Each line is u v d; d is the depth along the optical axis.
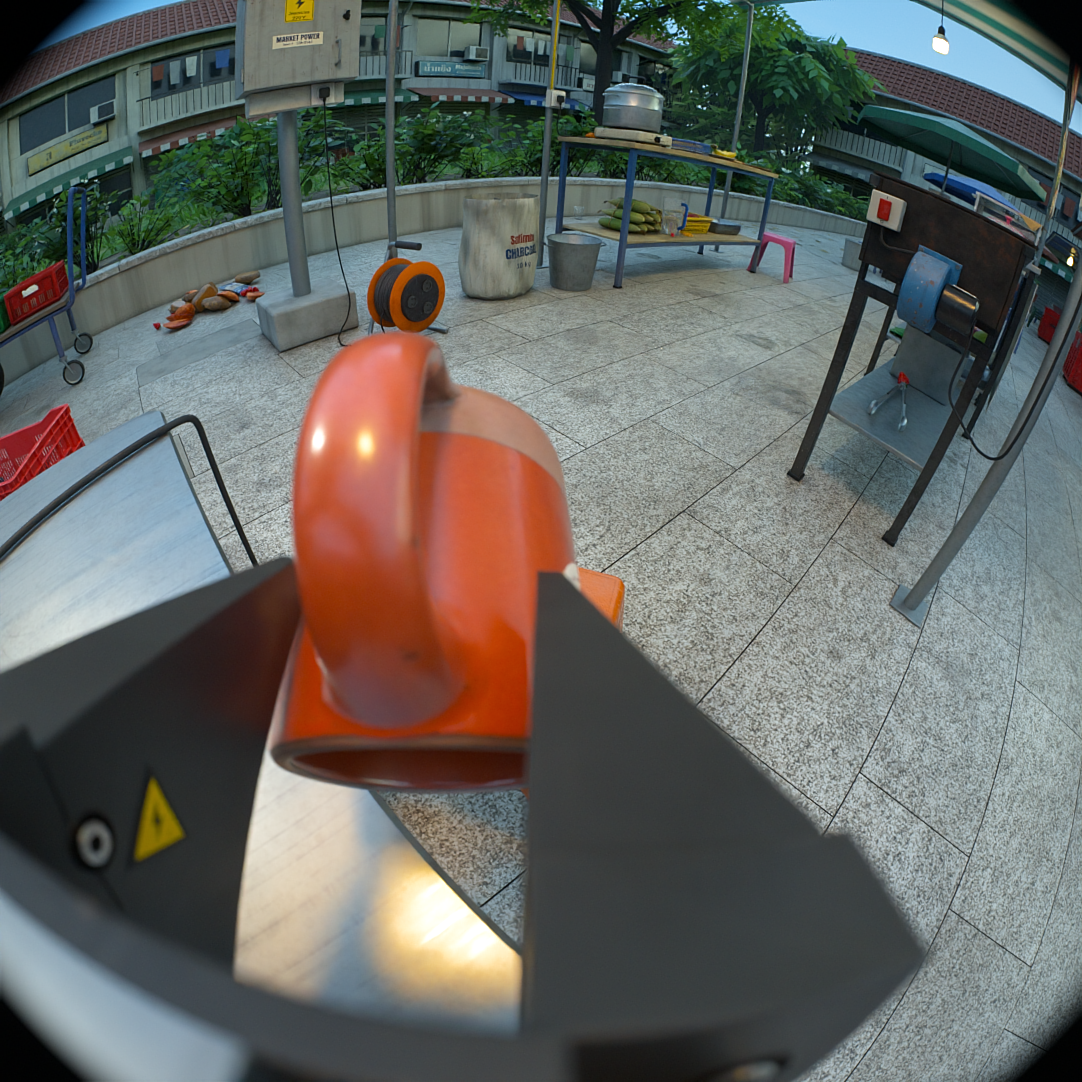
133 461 0.315
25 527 0.244
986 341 1.265
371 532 0.069
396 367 0.079
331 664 0.076
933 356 1.224
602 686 0.059
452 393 0.134
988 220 0.552
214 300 2.037
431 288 1.601
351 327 1.788
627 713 0.053
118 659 0.050
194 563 0.247
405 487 0.071
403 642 0.074
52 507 0.265
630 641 0.071
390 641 0.073
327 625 0.072
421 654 0.077
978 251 0.601
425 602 0.075
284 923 0.130
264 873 0.143
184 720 0.059
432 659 0.079
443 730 0.086
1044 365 0.518
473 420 0.134
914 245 0.704
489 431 0.134
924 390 1.303
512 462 0.132
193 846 0.055
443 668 0.083
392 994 0.118
